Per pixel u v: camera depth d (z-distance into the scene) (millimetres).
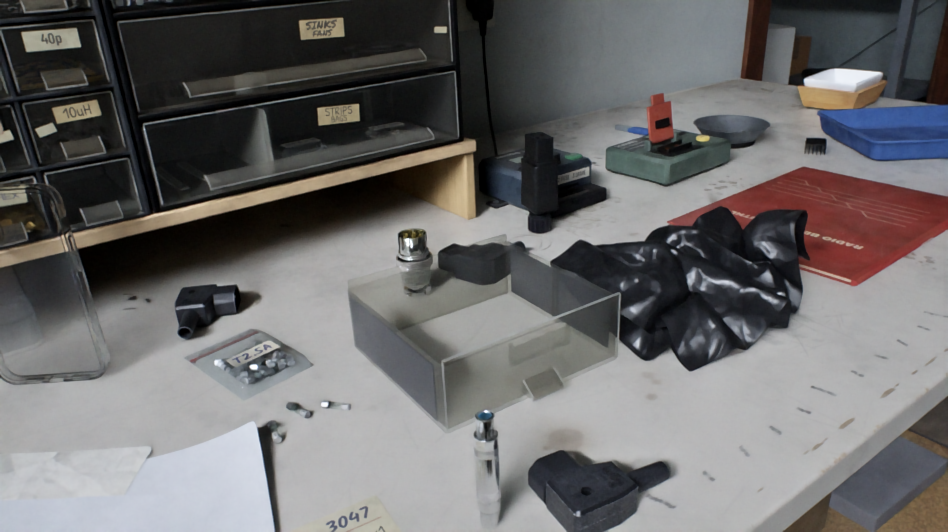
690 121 1168
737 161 961
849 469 440
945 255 669
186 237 799
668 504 396
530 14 1146
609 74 1292
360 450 451
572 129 1156
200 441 467
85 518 404
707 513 390
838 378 499
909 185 846
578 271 548
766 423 457
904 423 475
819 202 788
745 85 1406
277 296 654
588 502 372
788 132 1081
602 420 468
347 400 501
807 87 1187
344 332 589
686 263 558
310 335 587
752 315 536
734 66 1503
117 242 794
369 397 503
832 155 967
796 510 409
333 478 429
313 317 615
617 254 581
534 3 1144
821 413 464
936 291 607
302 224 819
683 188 873
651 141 898
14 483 435
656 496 403
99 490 426
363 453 449
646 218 788
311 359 553
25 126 526
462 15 1057
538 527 386
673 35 1361
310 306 633
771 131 1091
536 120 1223
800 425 454
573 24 1205
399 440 459
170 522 399
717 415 467
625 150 911
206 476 433
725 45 1463
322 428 473
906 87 2478
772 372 509
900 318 569
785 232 565
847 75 1238
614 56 1286
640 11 1289
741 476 415
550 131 1150
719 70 1477
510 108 1181
